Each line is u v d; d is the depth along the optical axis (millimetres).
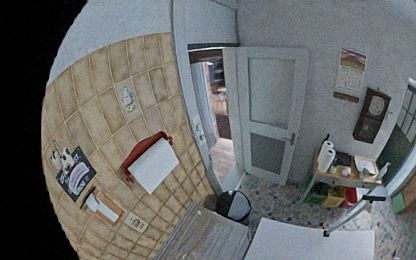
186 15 539
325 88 1141
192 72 1860
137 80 432
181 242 717
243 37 1132
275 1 794
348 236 718
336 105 1183
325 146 1208
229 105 1831
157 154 538
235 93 1563
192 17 590
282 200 1846
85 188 189
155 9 327
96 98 247
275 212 1690
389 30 436
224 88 6788
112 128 357
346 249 621
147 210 561
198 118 911
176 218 819
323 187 1704
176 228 792
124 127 421
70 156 123
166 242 663
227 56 1421
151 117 569
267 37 1060
